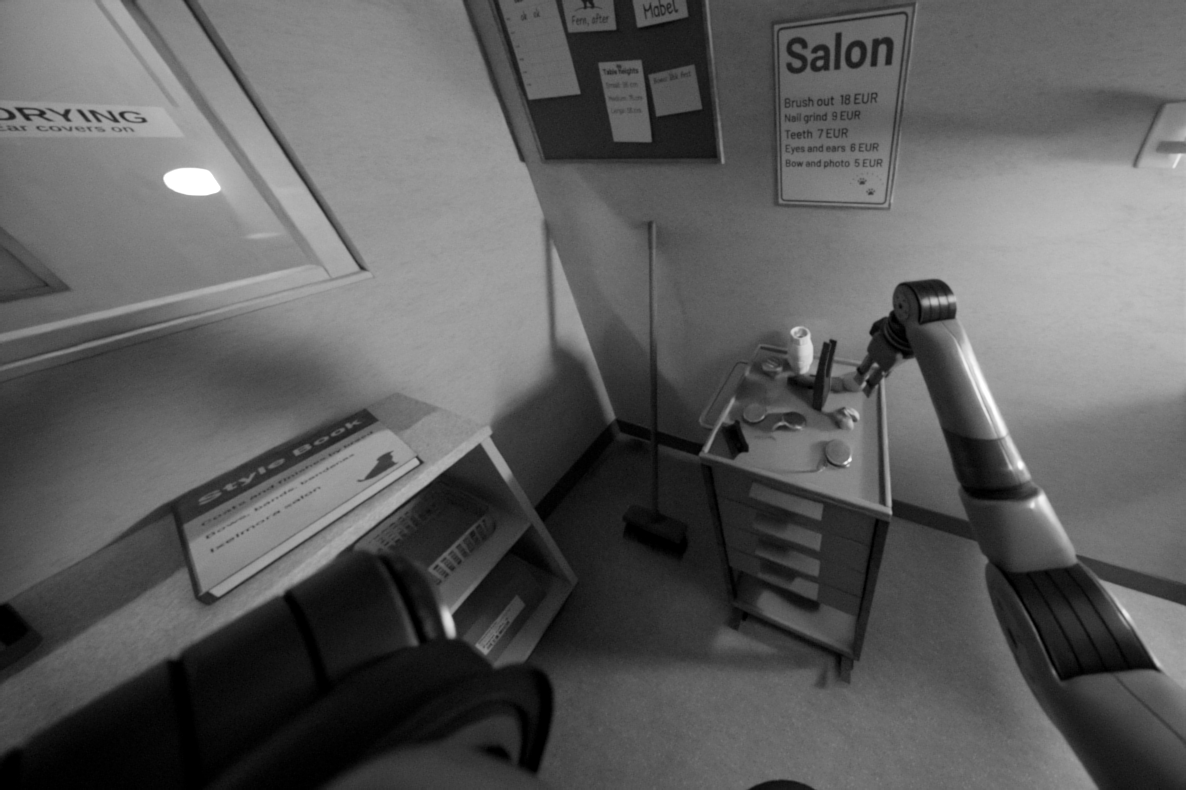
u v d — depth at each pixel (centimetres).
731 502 69.9
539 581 98.5
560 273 120.1
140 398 50.6
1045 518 26.7
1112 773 16.8
